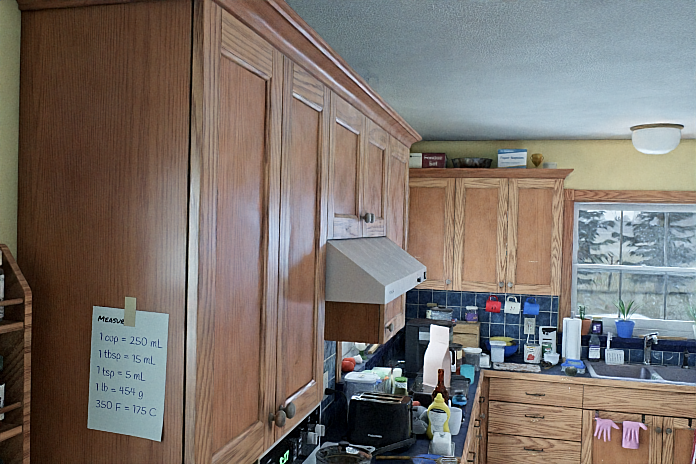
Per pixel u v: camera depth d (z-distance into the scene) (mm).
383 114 2109
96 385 977
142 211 954
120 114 962
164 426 949
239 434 1111
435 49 2248
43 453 1003
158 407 950
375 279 1550
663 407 3759
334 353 2860
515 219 4231
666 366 4193
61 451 995
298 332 1412
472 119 3700
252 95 1128
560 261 4162
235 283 1081
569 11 1816
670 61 2320
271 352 1229
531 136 4325
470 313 4496
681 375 4148
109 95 966
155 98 946
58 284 993
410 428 2555
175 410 944
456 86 2836
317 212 1511
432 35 2083
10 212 998
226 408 1061
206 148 945
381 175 2246
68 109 984
